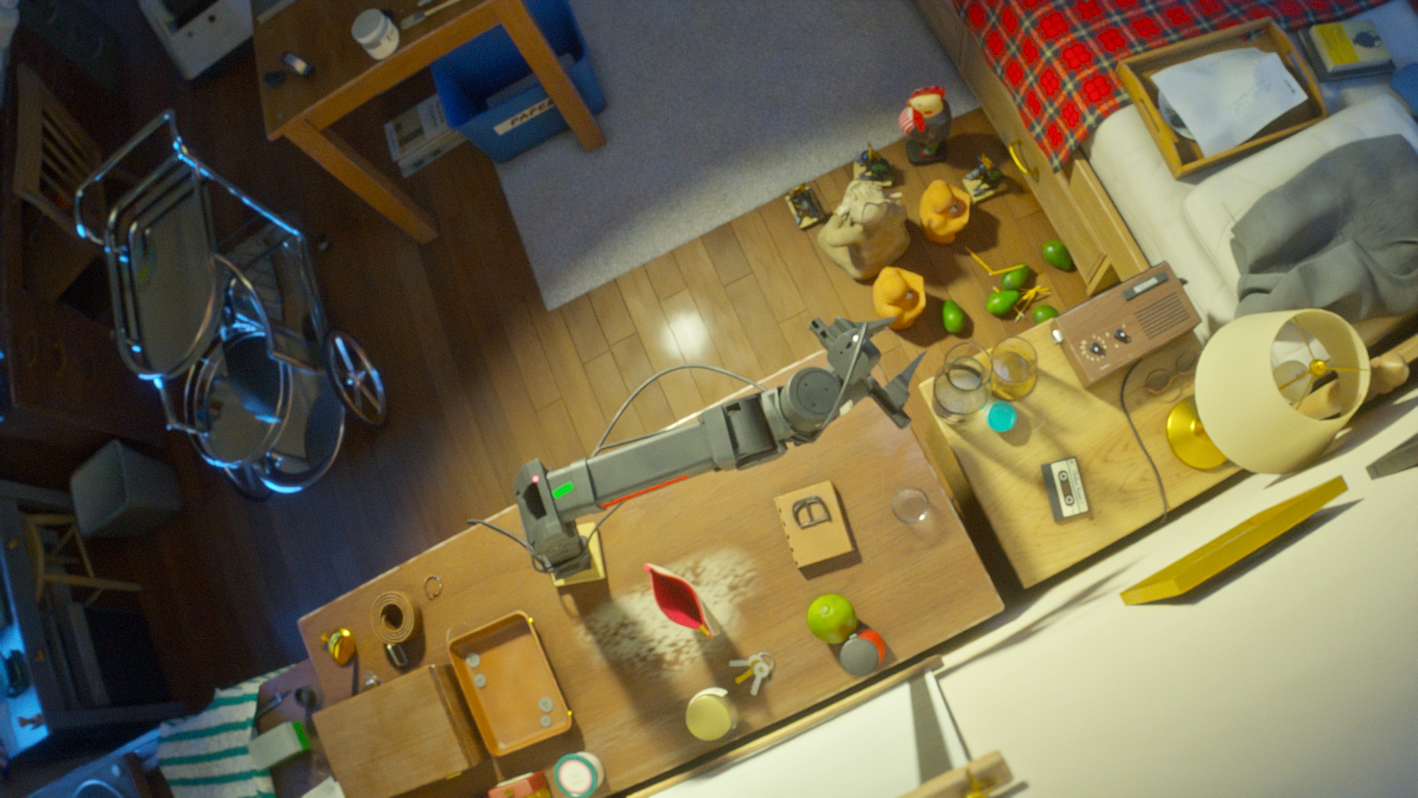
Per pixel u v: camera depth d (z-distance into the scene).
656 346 2.369
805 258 2.414
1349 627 0.431
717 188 2.446
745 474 1.445
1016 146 2.349
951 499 2.294
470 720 1.344
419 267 2.413
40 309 1.821
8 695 1.472
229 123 2.521
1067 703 0.633
